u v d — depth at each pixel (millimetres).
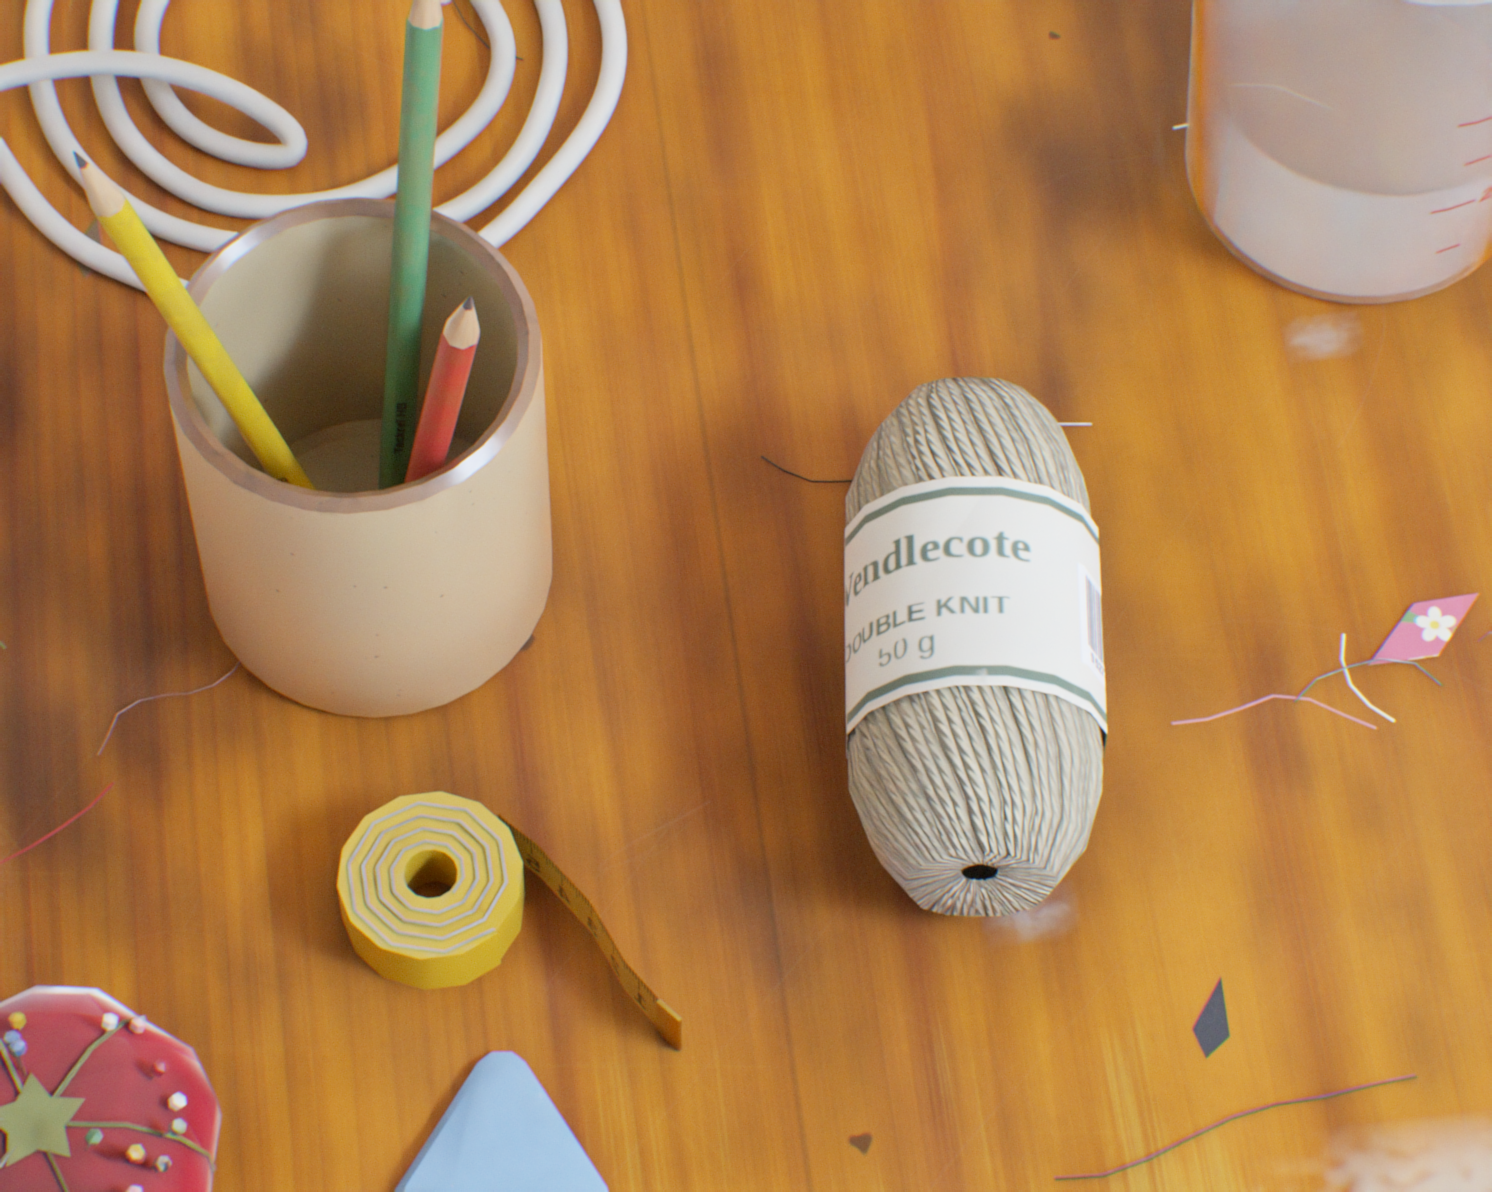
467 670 953
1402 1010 928
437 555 903
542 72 1044
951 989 929
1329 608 977
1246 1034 925
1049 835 903
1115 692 966
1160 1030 925
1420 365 1010
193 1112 879
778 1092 917
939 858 902
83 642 969
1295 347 1012
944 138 1041
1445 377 1009
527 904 938
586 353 1009
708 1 1061
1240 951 934
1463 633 974
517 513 917
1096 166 1038
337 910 937
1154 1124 914
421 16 860
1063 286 1020
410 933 917
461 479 883
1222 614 976
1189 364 1010
